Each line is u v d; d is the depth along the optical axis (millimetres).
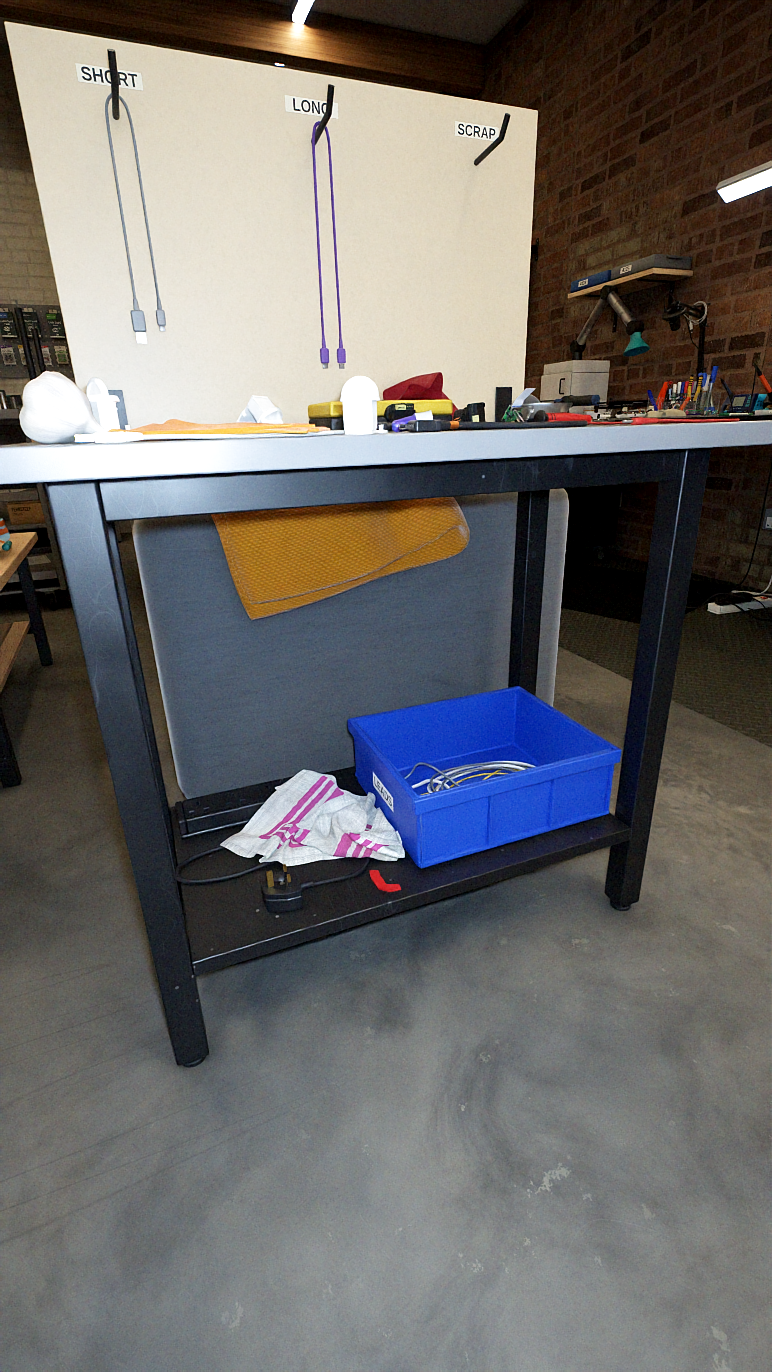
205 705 1097
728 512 2988
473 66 4067
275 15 3607
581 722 1676
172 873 686
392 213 878
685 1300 573
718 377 2916
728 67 2632
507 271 965
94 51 708
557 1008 862
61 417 499
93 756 1575
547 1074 775
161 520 977
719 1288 581
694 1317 562
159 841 666
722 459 2970
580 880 1101
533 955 949
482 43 4030
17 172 4132
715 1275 589
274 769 1192
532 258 3981
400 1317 568
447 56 3994
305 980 918
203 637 1054
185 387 857
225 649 1075
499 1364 538
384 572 1117
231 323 851
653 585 832
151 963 955
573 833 947
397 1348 549
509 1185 664
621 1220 632
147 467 481
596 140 3346
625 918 1014
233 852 928
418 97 841
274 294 858
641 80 3028
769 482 2772
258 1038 832
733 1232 620
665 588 814
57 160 728
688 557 807
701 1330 554
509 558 1225
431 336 956
